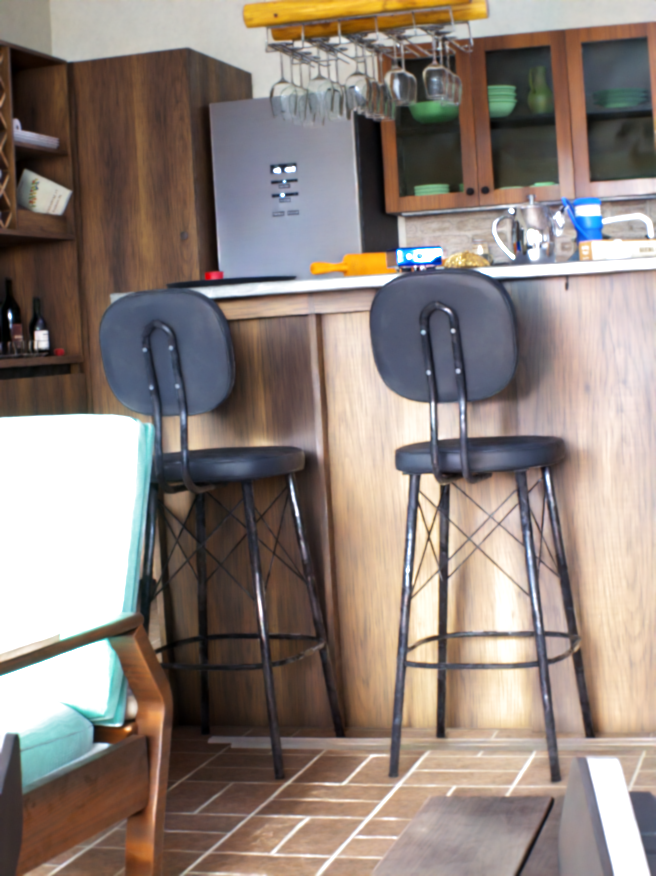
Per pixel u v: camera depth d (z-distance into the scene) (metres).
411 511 3.875
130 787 2.957
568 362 4.130
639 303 4.068
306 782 3.885
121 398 3.957
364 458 4.351
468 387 3.701
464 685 4.320
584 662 4.175
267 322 4.398
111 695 2.988
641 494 4.102
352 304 4.277
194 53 6.665
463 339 3.672
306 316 4.366
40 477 3.122
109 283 6.750
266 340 4.403
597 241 4.177
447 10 4.780
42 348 6.685
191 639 4.361
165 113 6.626
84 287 6.783
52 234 6.532
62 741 2.827
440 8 4.563
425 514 4.316
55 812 2.722
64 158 6.715
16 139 6.327
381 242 6.903
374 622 4.377
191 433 4.483
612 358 4.097
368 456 4.347
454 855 1.815
